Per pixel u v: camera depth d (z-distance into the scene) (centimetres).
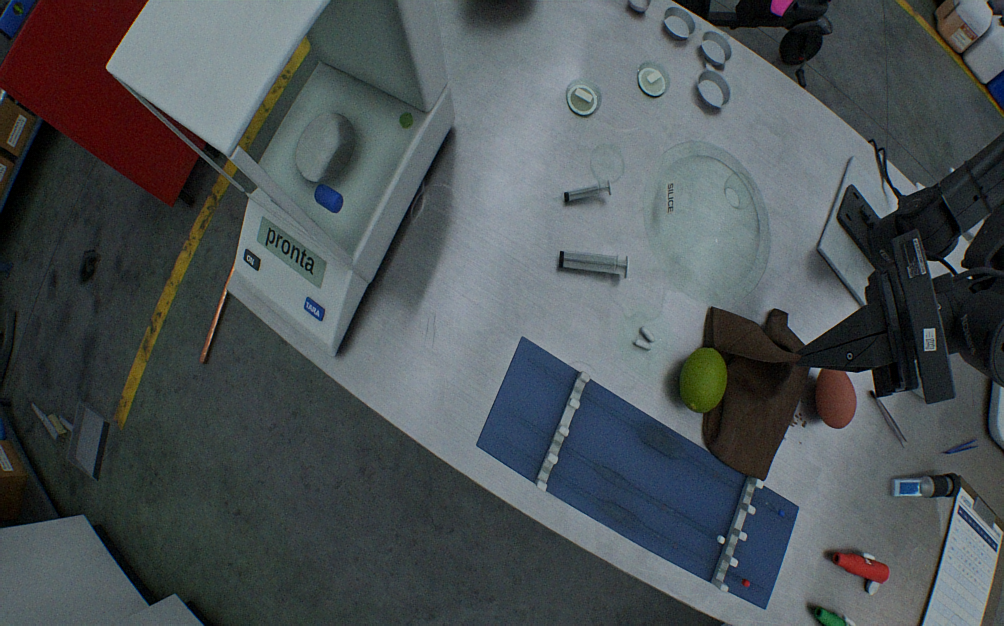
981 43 154.7
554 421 46.2
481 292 49.6
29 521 104.0
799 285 50.1
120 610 90.5
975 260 24.2
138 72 21.9
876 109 158.3
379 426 127.7
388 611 115.5
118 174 147.7
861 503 43.8
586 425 46.1
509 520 122.3
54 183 147.9
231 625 111.7
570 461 45.3
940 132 158.3
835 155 54.7
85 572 89.3
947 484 40.7
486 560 119.6
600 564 119.4
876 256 48.5
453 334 48.5
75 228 142.2
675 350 48.3
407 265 50.2
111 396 126.8
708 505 44.1
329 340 44.4
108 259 138.9
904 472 44.4
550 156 53.4
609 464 45.2
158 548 115.7
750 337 40.8
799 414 46.5
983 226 24.7
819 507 44.0
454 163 53.1
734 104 55.9
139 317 133.8
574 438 45.8
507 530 121.6
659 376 47.6
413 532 121.1
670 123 54.8
